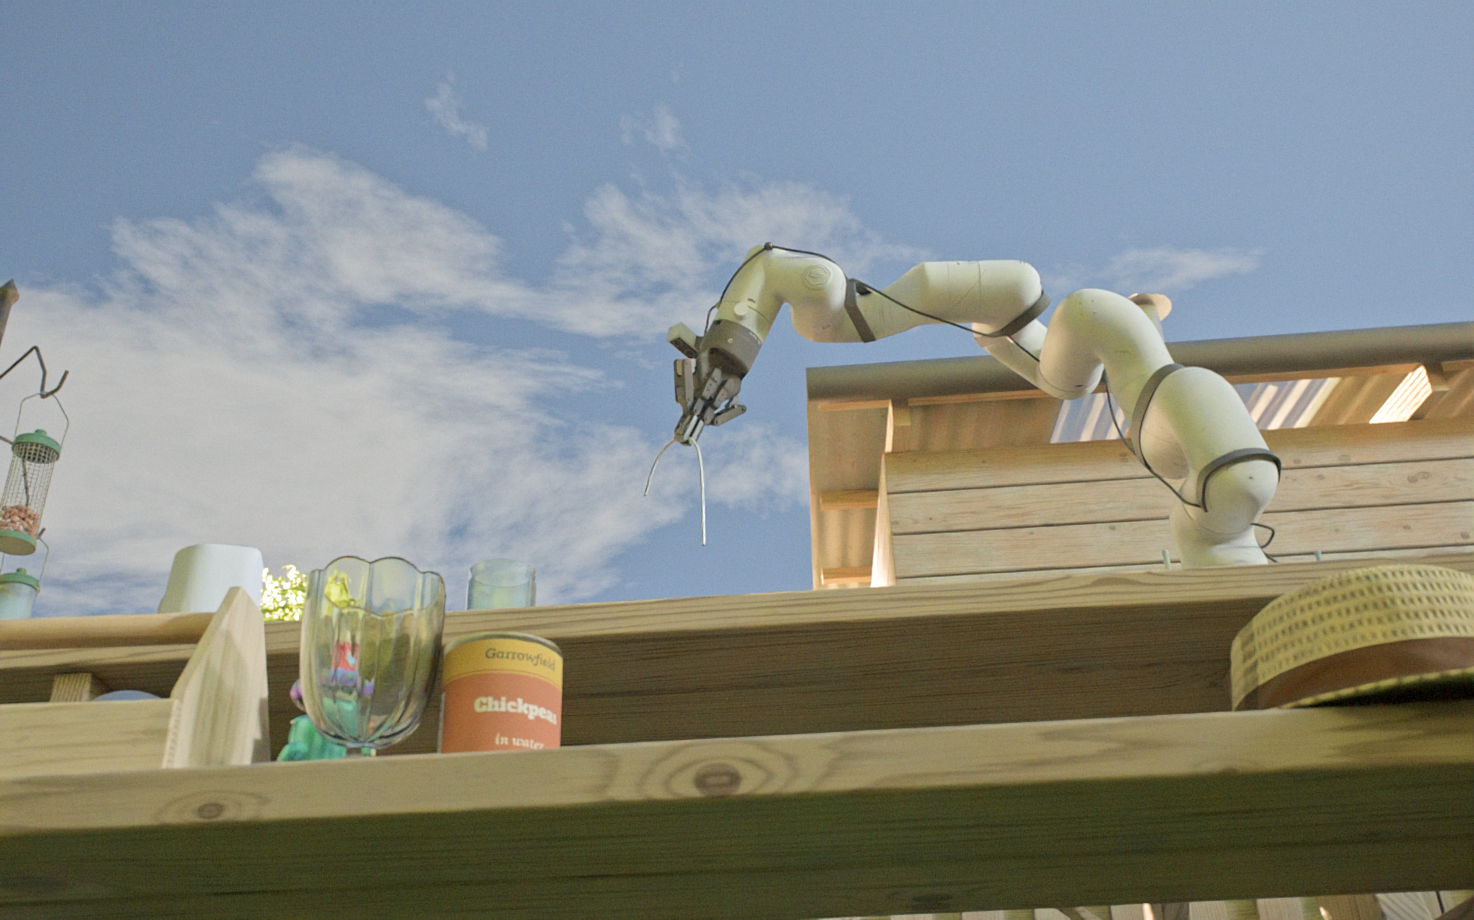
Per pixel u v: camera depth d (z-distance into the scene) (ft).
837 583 16.221
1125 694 4.491
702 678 4.277
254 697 3.112
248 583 4.785
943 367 11.378
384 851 2.528
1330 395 12.460
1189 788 2.321
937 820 2.447
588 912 2.987
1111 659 4.229
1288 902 7.614
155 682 4.190
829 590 3.988
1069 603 3.907
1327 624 2.624
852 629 3.981
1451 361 11.617
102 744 2.645
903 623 3.954
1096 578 3.938
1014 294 6.046
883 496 12.405
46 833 2.385
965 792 2.308
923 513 11.804
